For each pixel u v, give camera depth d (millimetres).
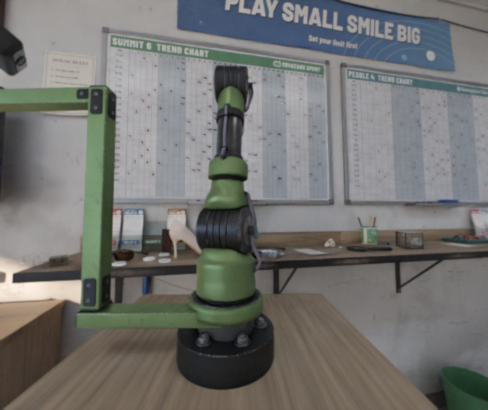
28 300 912
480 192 1410
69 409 267
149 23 1077
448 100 1404
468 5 1493
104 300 351
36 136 953
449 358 1307
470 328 1351
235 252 351
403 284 1225
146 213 1023
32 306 854
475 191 1403
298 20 1239
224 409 267
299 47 1229
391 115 1309
